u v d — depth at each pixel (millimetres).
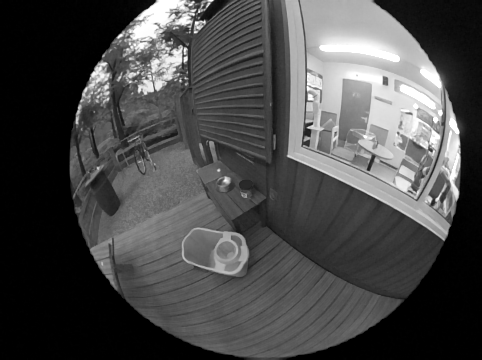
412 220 199
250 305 515
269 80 450
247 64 474
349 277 562
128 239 699
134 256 548
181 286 538
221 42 478
